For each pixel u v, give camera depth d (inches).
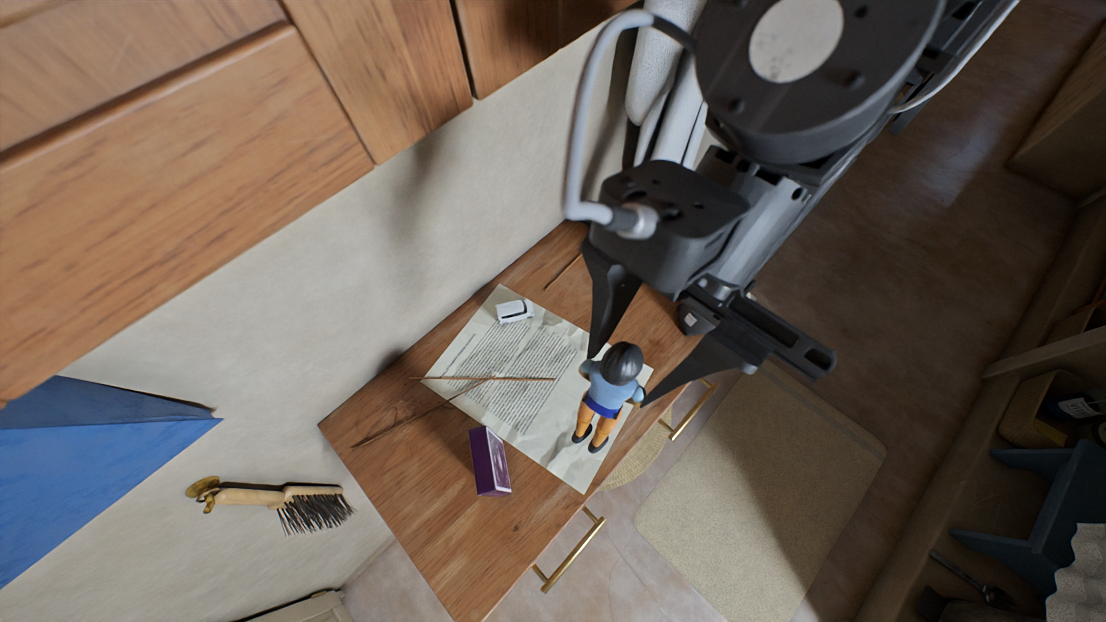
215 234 6.23
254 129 5.71
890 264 63.47
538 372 23.30
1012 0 7.37
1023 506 43.45
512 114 18.20
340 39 5.77
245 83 5.31
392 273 19.17
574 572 46.51
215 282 13.26
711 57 4.98
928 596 38.82
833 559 45.95
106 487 13.95
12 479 10.74
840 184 71.47
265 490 21.94
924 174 71.65
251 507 23.15
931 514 45.22
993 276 61.67
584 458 21.01
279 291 15.26
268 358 16.97
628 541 47.69
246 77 5.27
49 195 4.65
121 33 4.44
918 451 50.78
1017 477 44.76
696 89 22.32
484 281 25.93
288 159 6.31
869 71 4.19
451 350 24.18
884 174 72.07
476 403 22.62
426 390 23.14
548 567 46.85
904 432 51.89
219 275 13.21
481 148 18.15
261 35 5.19
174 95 4.88
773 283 62.85
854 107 4.31
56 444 10.96
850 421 52.59
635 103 21.17
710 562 46.02
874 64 4.16
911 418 52.65
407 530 19.87
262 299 14.95
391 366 23.93
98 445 12.16
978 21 5.47
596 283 9.81
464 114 16.25
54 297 5.29
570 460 21.00
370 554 47.30
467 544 19.48
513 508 20.11
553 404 22.40
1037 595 39.81
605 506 49.52
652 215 5.04
